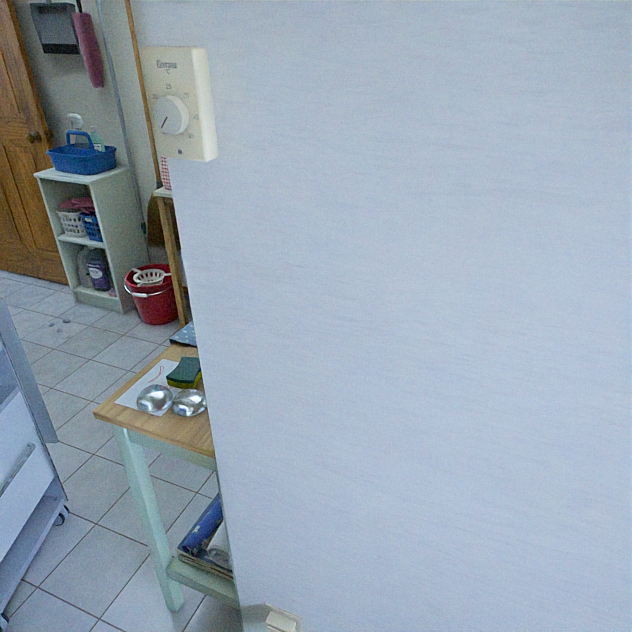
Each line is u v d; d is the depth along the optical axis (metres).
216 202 0.660
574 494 0.664
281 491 0.916
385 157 0.544
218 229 0.680
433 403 0.682
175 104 0.566
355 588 0.977
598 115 0.451
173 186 0.674
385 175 0.554
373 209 0.579
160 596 1.578
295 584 1.058
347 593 0.997
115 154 2.853
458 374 0.643
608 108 0.446
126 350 2.713
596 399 0.586
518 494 0.702
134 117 2.681
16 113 2.784
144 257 3.088
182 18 0.557
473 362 0.626
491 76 0.469
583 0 0.416
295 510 0.928
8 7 2.465
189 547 1.388
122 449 1.183
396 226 0.578
